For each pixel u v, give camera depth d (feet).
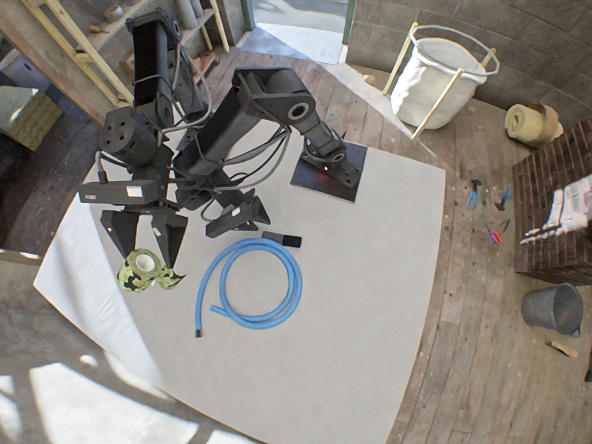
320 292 1.901
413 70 3.946
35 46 2.604
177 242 1.191
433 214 2.031
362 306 1.816
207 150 1.250
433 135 4.898
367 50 5.407
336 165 2.110
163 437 2.329
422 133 4.947
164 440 2.282
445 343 3.323
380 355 1.645
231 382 1.686
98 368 3.114
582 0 1.951
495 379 2.878
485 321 3.328
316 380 1.632
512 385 2.751
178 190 1.735
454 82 3.285
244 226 1.879
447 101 3.910
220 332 1.856
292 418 1.528
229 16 5.938
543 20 2.727
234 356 1.769
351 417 1.478
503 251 3.738
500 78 4.305
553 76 3.451
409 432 2.818
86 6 3.087
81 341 3.573
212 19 6.067
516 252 3.619
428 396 3.018
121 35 4.024
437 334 3.407
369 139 5.025
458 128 4.900
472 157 4.594
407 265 1.893
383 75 5.746
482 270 3.683
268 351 1.761
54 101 7.249
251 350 1.777
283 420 1.527
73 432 1.708
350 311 1.813
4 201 5.711
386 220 2.068
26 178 5.913
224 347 1.804
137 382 3.284
